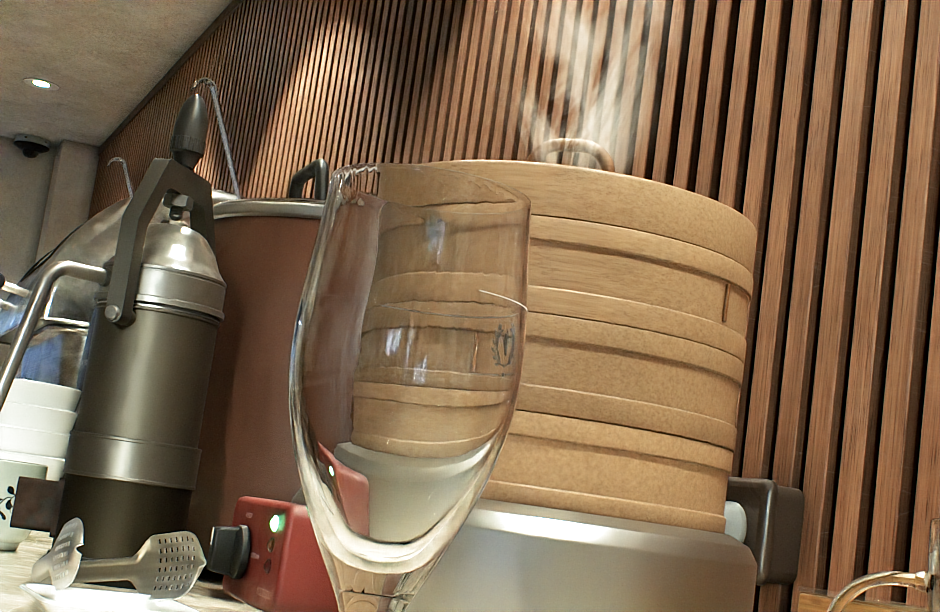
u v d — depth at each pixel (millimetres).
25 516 970
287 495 1061
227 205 1149
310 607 765
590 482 771
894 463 1019
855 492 1052
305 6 2908
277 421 1065
